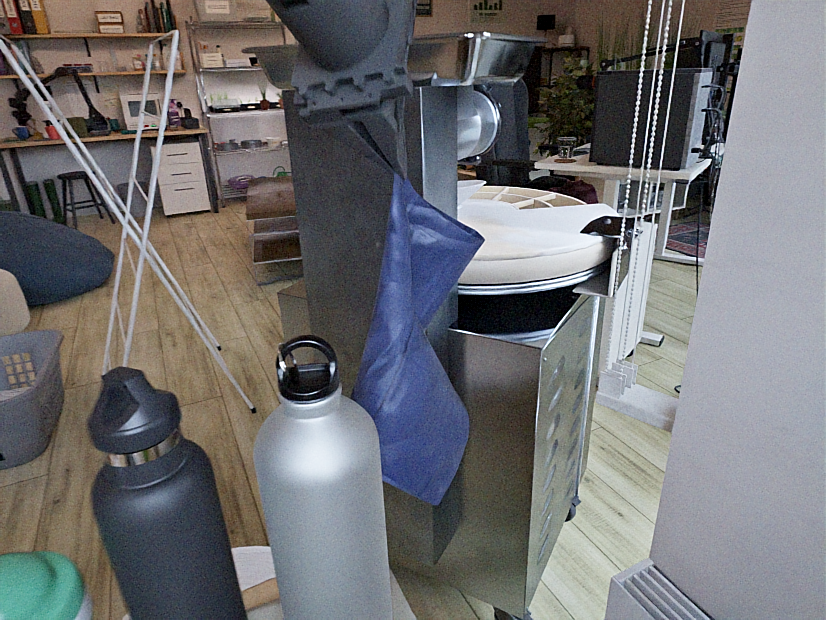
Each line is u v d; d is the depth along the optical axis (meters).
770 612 0.606
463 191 1.206
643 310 2.273
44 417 2.036
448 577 1.206
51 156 4.937
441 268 0.470
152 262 1.697
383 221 0.855
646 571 0.712
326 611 0.357
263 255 3.308
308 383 0.331
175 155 4.775
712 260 0.583
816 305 0.497
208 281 3.393
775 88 0.491
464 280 0.982
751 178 0.527
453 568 1.187
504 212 1.228
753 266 0.543
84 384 2.286
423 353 0.453
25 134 4.526
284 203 3.329
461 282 0.985
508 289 0.984
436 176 0.829
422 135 0.772
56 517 1.590
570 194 2.920
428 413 0.459
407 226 0.429
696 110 1.999
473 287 0.982
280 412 0.337
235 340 2.622
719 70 2.498
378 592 0.377
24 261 2.990
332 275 0.950
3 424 1.718
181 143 4.817
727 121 2.730
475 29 6.315
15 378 2.152
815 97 0.464
